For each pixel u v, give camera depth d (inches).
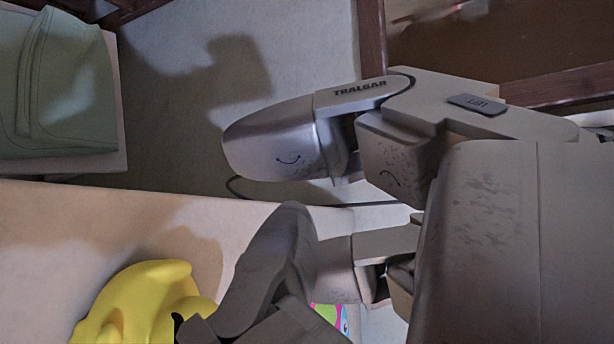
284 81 29.67
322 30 28.47
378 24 24.89
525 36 20.89
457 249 2.33
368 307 5.98
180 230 13.43
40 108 27.00
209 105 33.46
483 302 2.06
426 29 23.73
